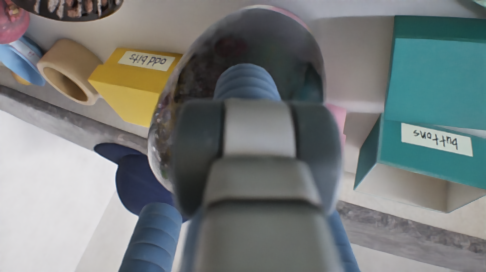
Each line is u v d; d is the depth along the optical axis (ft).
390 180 0.906
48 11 0.453
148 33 0.851
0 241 2.711
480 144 0.670
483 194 0.631
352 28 0.577
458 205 0.746
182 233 4.563
